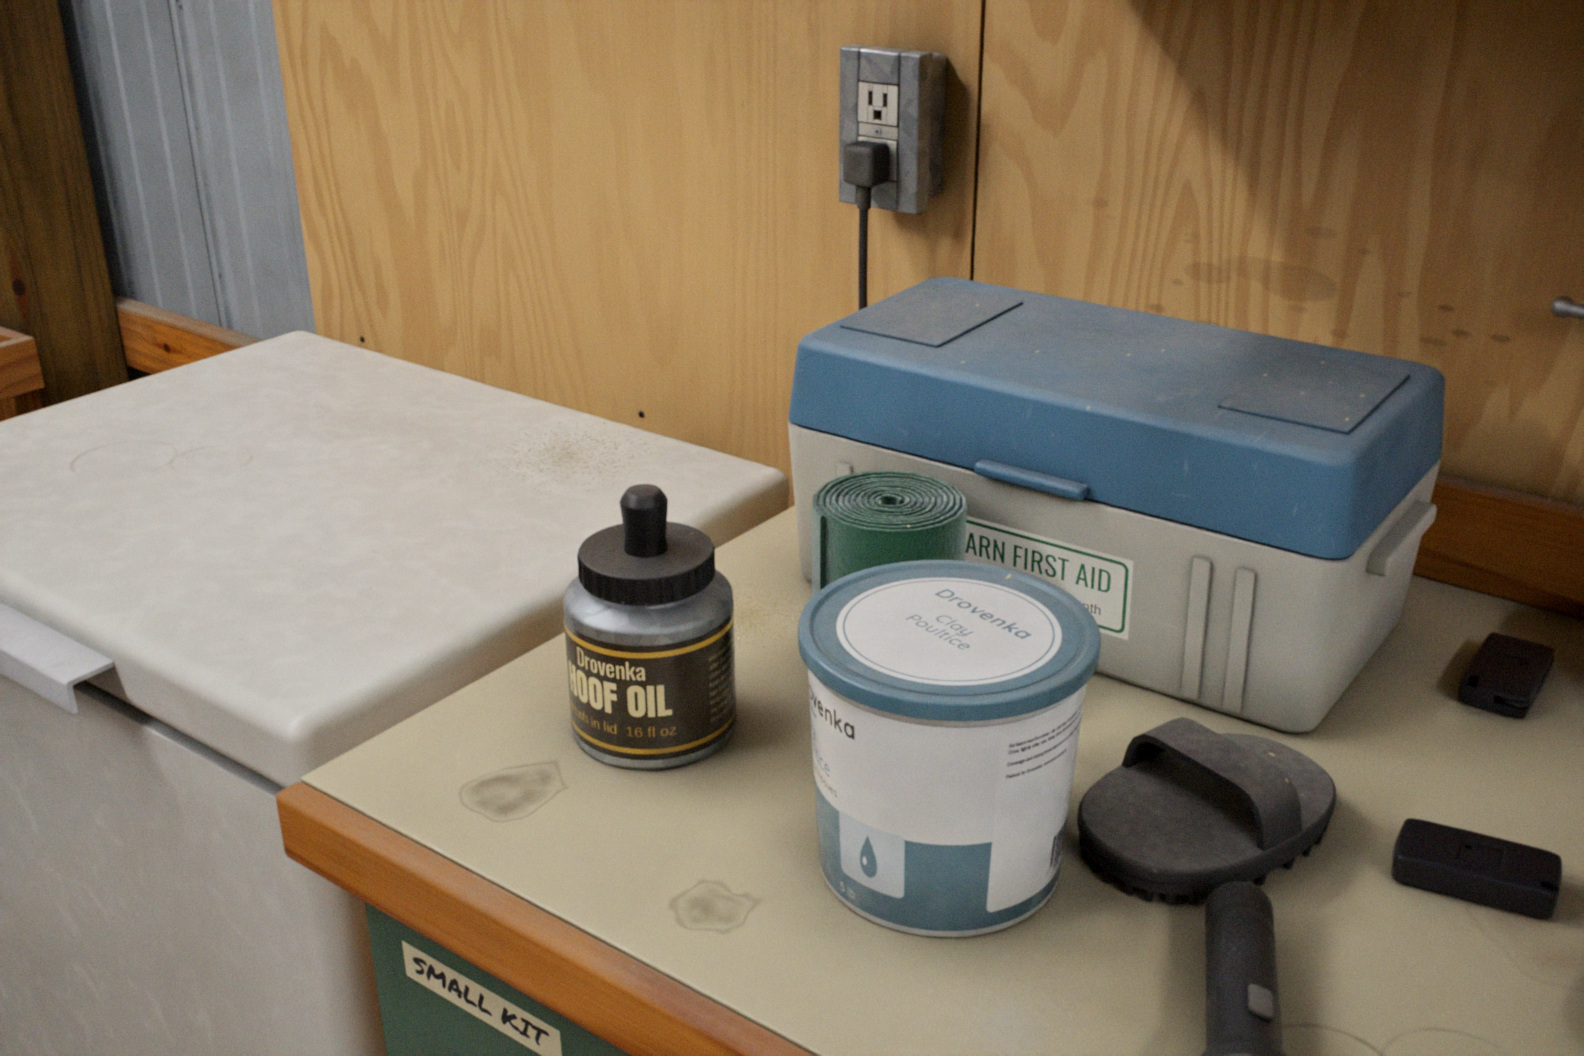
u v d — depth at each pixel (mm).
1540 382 1001
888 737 701
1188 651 910
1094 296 1170
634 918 760
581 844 813
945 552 898
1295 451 836
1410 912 760
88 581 1105
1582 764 872
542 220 1490
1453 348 1026
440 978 874
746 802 845
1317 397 896
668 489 1240
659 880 786
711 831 822
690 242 1389
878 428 983
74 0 2153
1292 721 892
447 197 1559
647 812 838
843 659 717
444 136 1532
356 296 1700
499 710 930
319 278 1728
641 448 1316
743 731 908
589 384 1528
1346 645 899
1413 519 917
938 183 1207
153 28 2067
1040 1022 695
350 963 1024
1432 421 934
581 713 876
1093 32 1101
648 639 836
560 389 1555
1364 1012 699
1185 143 1088
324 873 852
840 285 1306
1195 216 1101
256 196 2049
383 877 815
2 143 2083
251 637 1032
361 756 887
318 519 1195
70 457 1307
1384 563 874
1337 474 826
